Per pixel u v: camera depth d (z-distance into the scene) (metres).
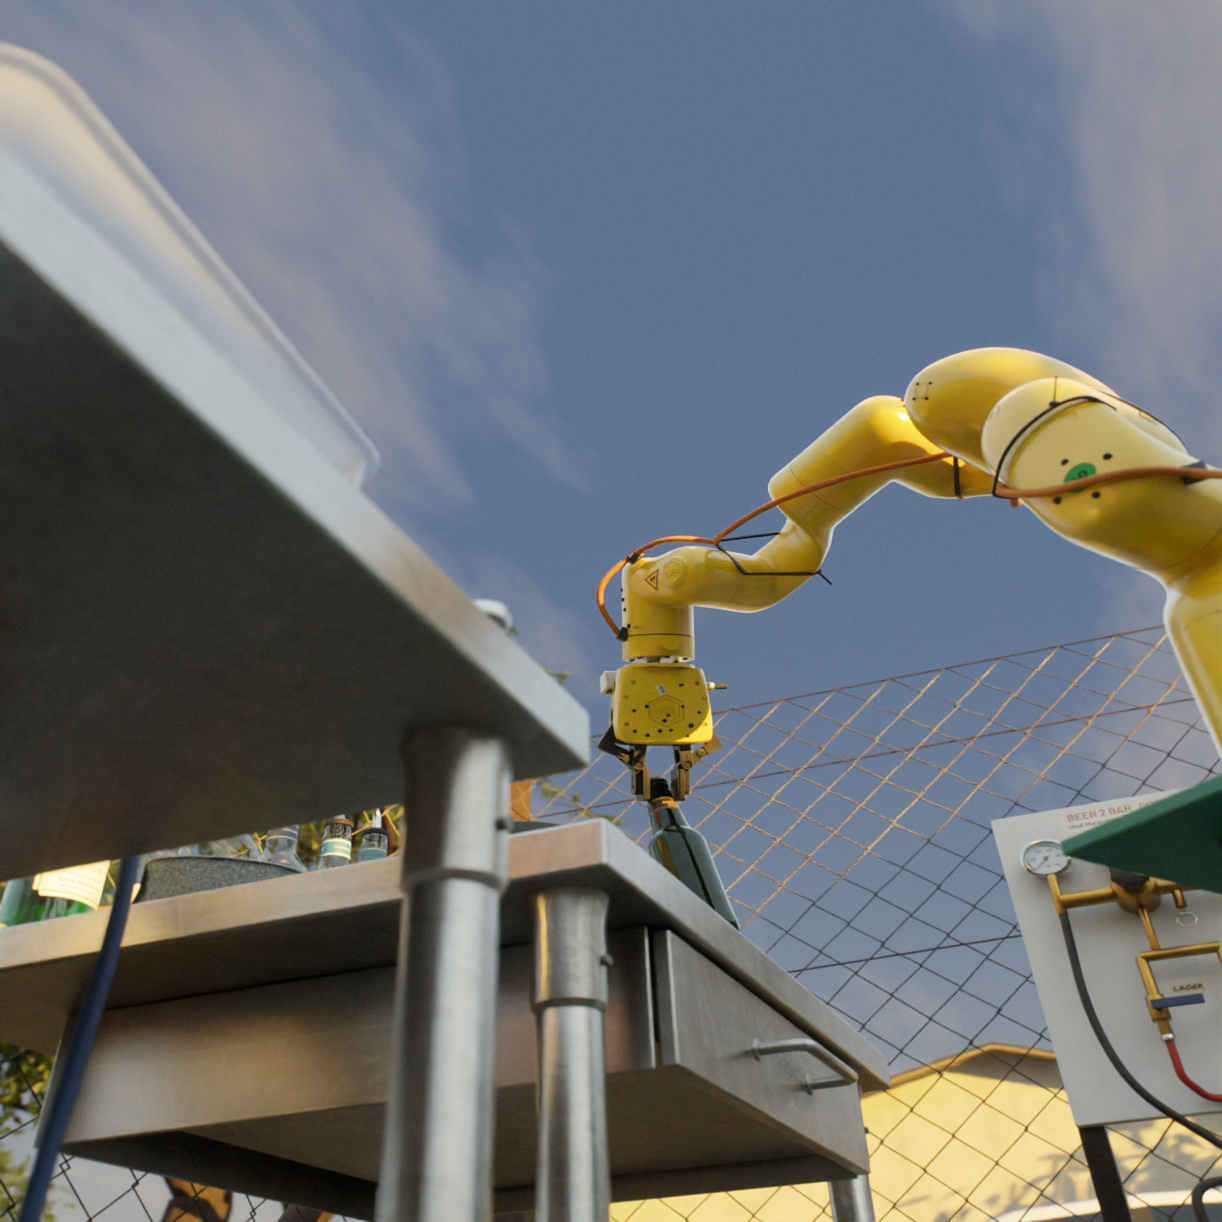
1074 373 1.068
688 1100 0.963
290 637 0.523
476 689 0.563
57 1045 1.053
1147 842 0.760
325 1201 1.190
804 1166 1.162
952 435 1.139
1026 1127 1.725
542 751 0.613
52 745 0.591
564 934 0.786
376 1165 1.123
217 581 0.488
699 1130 1.051
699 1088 0.933
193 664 0.537
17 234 0.358
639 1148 1.103
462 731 0.589
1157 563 0.888
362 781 0.633
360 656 0.537
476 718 0.584
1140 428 0.953
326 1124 0.986
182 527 0.460
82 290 0.377
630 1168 1.176
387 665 0.543
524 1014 0.853
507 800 0.591
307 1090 0.873
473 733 0.590
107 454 0.426
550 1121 0.715
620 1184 1.209
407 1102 0.483
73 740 0.588
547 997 0.762
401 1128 0.477
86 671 0.539
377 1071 0.864
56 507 0.448
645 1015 0.823
